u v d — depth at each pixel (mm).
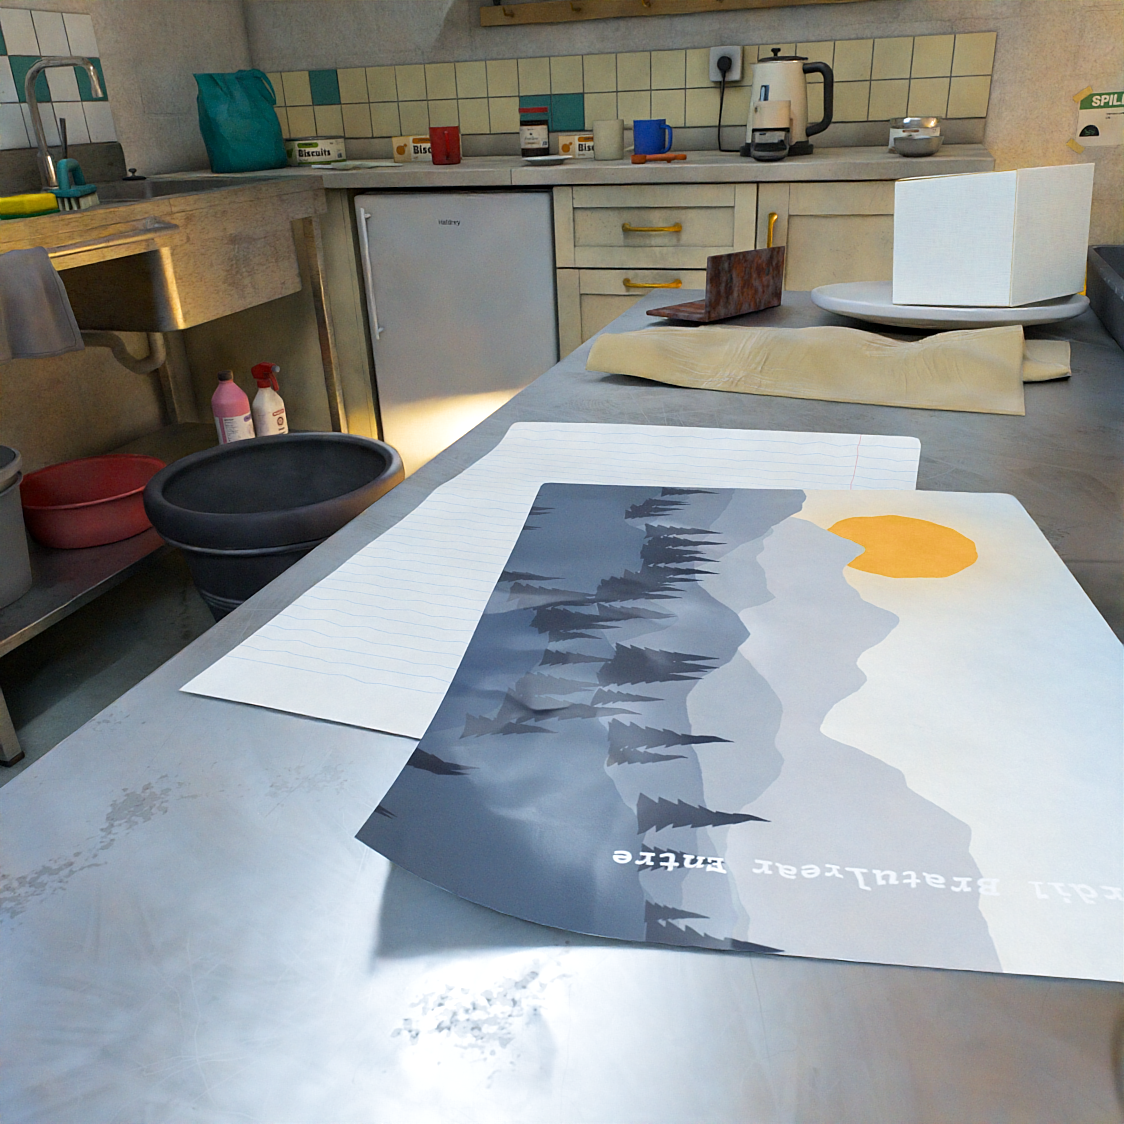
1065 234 722
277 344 2869
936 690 304
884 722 289
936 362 606
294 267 2500
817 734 285
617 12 2740
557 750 283
